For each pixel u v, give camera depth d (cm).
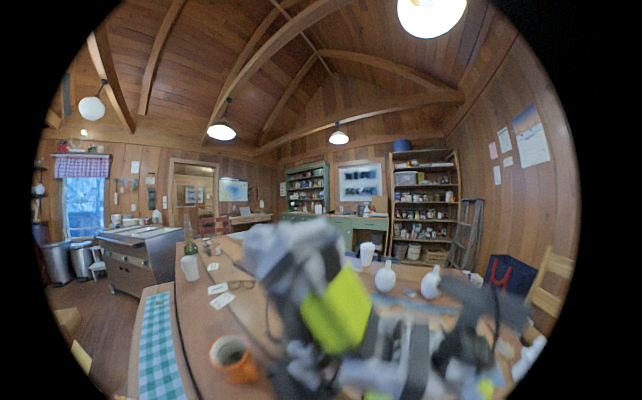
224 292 40.4
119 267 45.3
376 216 194.5
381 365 5.8
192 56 90.2
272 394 9.5
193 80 124.8
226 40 100.3
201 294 35.6
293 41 156.1
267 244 12.6
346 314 8.7
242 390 9.1
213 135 114.7
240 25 87.6
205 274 50.1
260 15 84.4
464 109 67.1
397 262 75.6
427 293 28.8
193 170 340.7
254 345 20.9
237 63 142.8
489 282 30.2
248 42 119.9
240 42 115.9
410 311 26.7
